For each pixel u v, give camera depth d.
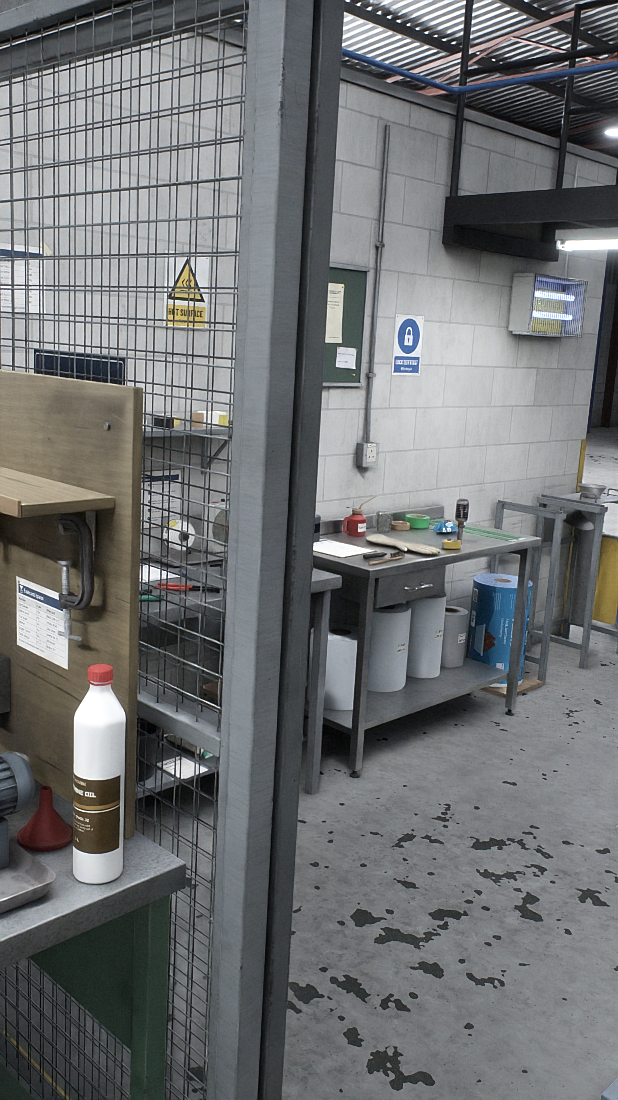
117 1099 2.246
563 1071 2.412
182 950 2.792
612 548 5.789
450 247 4.625
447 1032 2.523
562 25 13.480
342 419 4.326
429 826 3.585
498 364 5.070
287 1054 2.414
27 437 1.604
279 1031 1.562
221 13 1.375
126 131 3.319
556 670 5.408
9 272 3.119
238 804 1.436
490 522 5.290
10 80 1.802
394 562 3.870
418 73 15.319
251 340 1.307
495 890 3.190
